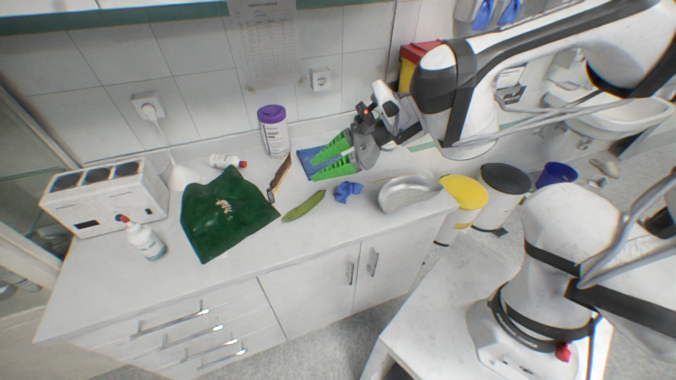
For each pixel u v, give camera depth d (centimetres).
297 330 124.4
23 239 64.3
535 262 41.2
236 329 98.8
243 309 89.5
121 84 80.7
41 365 96.4
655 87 30.8
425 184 91.1
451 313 62.5
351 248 86.7
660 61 28.4
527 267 42.8
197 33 78.7
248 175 98.1
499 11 99.6
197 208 83.0
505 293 49.6
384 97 42.3
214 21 78.1
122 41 73.9
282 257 73.8
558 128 188.8
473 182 161.4
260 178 96.9
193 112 94.0
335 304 118.2
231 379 127.2
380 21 95.1
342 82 106.4
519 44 29.2
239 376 128.0
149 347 84.5
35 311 76.6
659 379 126.3
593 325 42.0
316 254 76.4
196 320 83.2
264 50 88.0
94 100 81.1
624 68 30.3
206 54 83.2
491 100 34.6
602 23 27.4
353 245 85.7
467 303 64.1
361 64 104.0
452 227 163.3
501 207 167.4
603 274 31.6
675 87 181.9
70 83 76.2
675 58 27.9
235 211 83.2
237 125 103.2
